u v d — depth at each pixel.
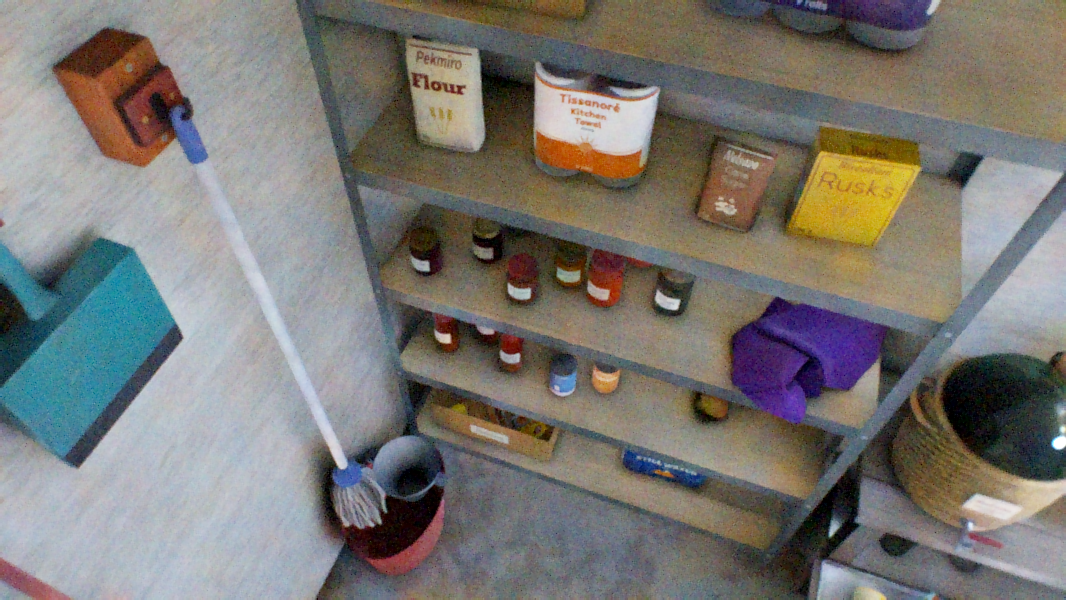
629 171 1.384
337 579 2.187
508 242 1.846
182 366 1.261
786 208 1.384
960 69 1.016
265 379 1.536
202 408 1.351
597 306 1.718
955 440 1.486
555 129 1.344
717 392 1.601
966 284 1.630
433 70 1.353
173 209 1.133
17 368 0.836
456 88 1.365
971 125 0.944
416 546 2.058
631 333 1.670
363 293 1.880
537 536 2.268
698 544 2.252
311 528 1.983
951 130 0.959
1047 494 1.449
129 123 0.904
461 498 2.345
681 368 1.610
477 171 1.449
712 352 1.637
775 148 1.492
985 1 1.127
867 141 1.198
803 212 1.290
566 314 1.704
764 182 1.245
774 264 1.296
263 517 1.700
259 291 1.201
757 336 1.637
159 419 1.242
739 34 1.071
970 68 1.018
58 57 0.875
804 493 1.829
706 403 1.937
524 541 2.258
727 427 1.945
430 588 2.171
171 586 1.418
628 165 1.370
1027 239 1.040
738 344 1.620
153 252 1.117
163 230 1.125
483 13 1.108
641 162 1.383
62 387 0.911
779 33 1.073
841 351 1.633
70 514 1.106
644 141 1.341
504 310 1.711
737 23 1.090
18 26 0.818
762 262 1.299
